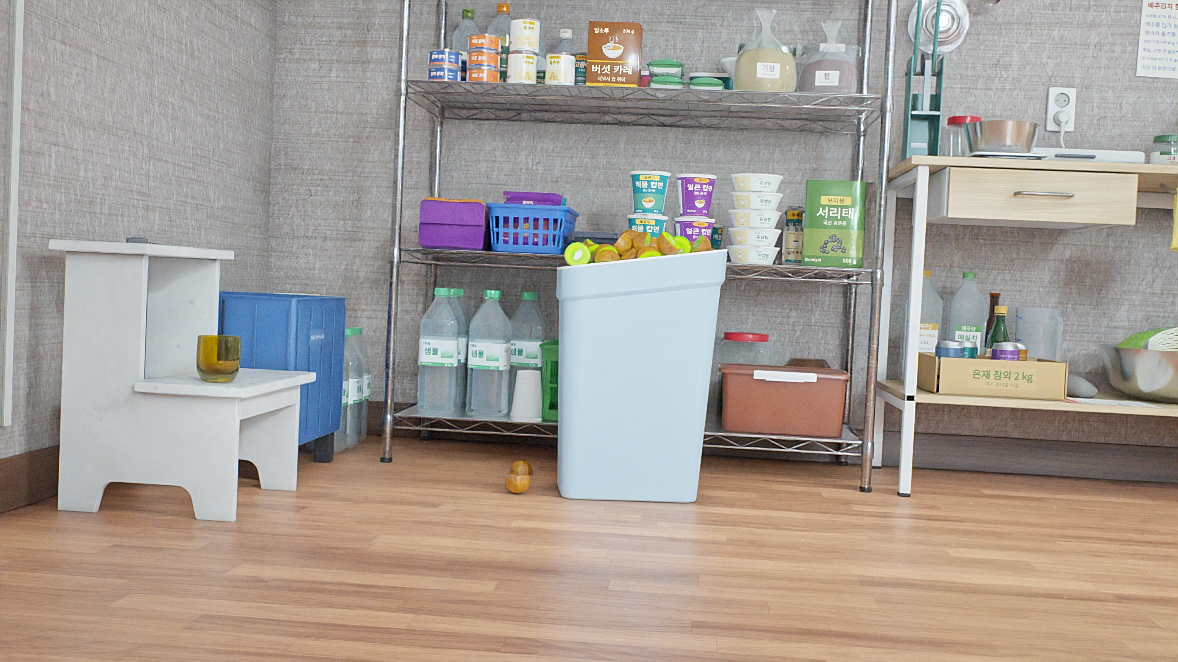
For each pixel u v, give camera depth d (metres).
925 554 2.151
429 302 3.317
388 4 3.347
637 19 3.286
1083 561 2.156
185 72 2.800
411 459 2.977
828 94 2.796
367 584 1.758
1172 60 3.160
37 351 2.225
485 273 3.346
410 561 1.912
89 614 1.543
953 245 3.228
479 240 2.905
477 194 3.341
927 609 1.768
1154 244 3.181
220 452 2.142
